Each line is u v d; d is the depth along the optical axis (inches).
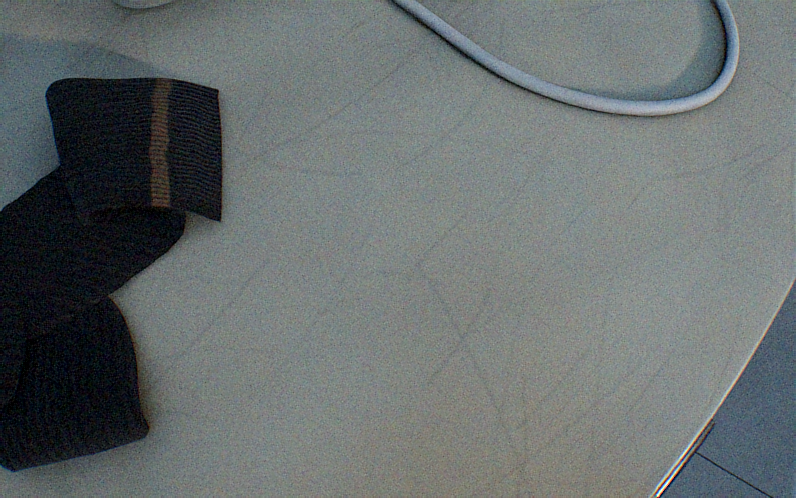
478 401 7.09
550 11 11.71
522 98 10.39
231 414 6.84
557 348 7.56
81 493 5.67
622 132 9.91
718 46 11.13
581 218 8.90
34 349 6.81
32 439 5.54
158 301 7.87
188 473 6.17
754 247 8.38
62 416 5.86
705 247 8.46
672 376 7.15
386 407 7.03
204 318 7.76
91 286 7.61
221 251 8.48
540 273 8.33
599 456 6.46
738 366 7.12
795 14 11.70
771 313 7.61
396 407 7.03
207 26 11.43
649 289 8.07
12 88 10.33
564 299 8.05
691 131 9.88
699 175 9.31
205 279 8.17
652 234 8.66
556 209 9.01
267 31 11.36
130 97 9.34
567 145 9.76
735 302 7.80
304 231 8.76
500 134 9.92
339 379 7.28
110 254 8.06
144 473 6.08
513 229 8.81
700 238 8.56
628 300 7.98
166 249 8.33
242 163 9.50
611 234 8.70
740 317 7.63
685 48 11.10
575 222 8.86
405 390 7.20
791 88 10.42
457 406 7.04
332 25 11.46
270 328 7.73
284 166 9.49
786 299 38.56
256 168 9.45
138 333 7.50
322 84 10.57
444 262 8.47
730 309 7.74
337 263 8.44
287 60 10.91
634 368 7.28
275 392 7.10
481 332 7.76
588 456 6.47
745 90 10.42
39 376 6.43
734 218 8.75
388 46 11.13
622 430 6.68
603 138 9.84
